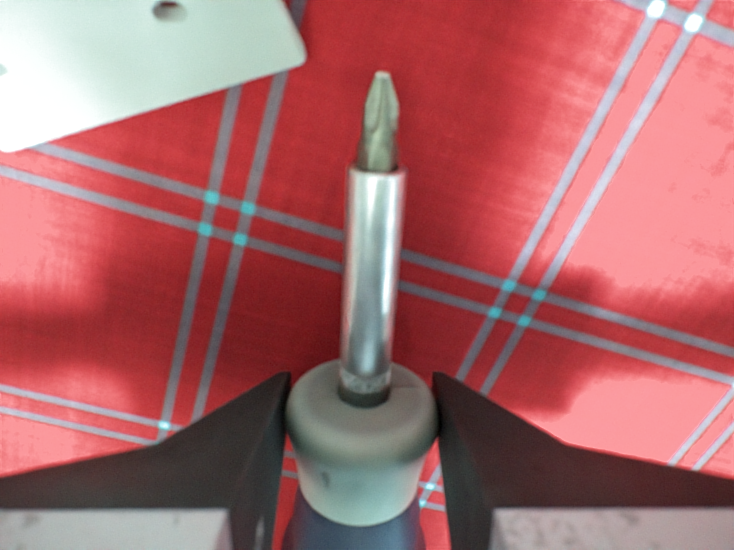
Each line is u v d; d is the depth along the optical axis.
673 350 0.135
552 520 0.070
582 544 0.066
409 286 0.126
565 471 0.082
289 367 0.137
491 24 0.099
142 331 0.132
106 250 0.121
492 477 0.080
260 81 0.104
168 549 0.065
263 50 0.094
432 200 0.116
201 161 0.111
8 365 0.137
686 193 0.115
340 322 0.131
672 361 0.136
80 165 0.112
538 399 0.142
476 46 0.101
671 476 0.081
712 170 0.113
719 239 0.120
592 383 0.140
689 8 0.098
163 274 0.124
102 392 0.141
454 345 0.134
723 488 0.078
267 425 0.100
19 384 0.140
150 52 0.090
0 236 0.119
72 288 0.126
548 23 0.099
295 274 0.124
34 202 0.116
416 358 0.136
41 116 0.099
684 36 0.100
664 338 0.133
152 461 0.085
